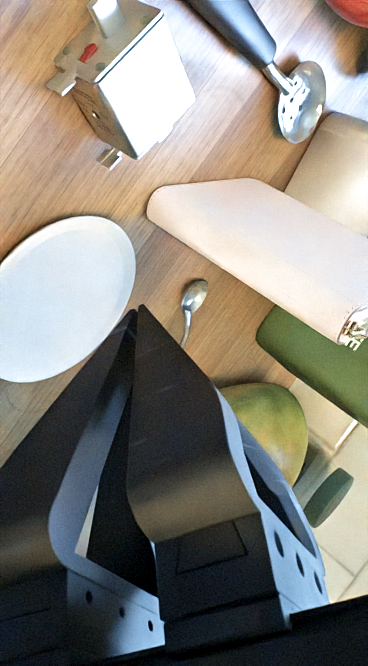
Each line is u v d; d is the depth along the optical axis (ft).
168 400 0.368
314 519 1.903
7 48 0.764
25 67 0.797
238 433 0.342
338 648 0.250
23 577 0.336
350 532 2.156
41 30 0.783
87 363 0.474
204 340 1.617
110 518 0.449
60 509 0.340
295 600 0.296
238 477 0.294
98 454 0.398
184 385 0.374
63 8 0.789
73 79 0.786
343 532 2.167
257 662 0.262
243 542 0.293
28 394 1.193
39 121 0.859
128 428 0.478
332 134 1.393
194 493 0.300
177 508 0.303
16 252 0.928
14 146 0.852
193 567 0.297
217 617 0.279
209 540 0.302
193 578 0.293
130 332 0.506
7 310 0.992
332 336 0.910
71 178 0.962
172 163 1.120
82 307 1.130
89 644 0.322
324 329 0.915
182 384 0.376
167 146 1.084
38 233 0.939
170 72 0.858
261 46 1.033
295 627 0.272
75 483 0.362
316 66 1.243
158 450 0.329
